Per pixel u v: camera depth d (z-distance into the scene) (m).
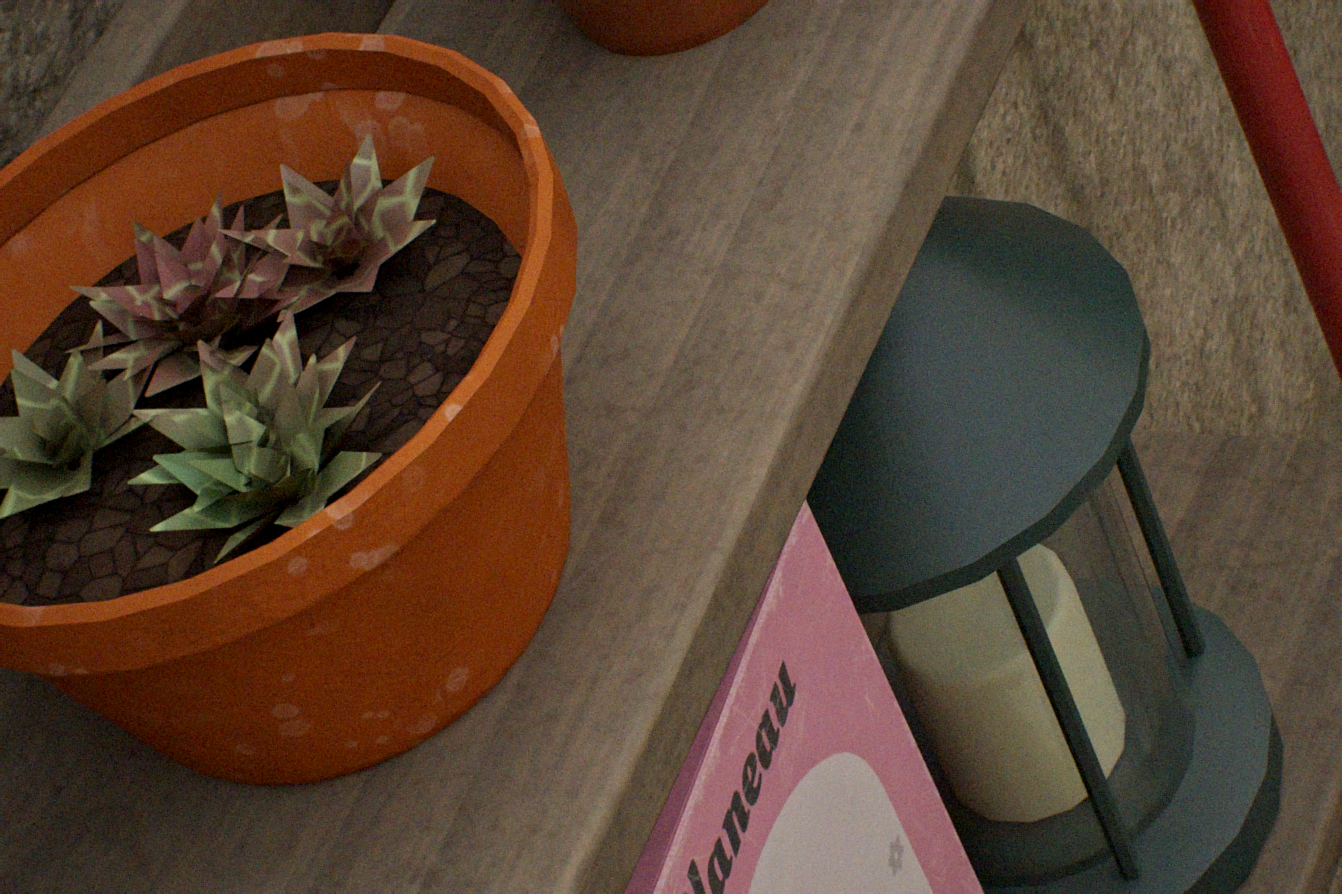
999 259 0.875
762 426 0.704
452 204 0.695
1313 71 1.518
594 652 0.679
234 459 0.650
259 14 0.798
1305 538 1.036
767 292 0.729
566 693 0.675
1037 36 1.288
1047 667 0.896
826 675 0.823
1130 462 0.943
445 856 0.658
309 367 0.659
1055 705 0.905
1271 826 0.974
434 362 0.663
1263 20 1.216
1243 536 1.044
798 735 0.810
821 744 0.821
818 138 0.755
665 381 0.722
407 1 0.836
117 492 0.668
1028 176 1.288
